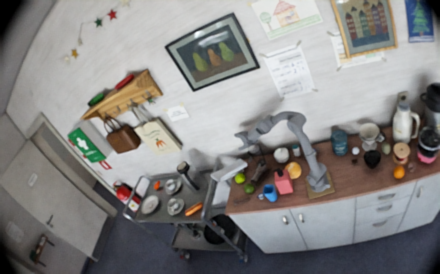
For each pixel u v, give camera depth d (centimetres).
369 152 101.7
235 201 137.6
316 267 153.4
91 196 303.4
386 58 89.6
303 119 91.1
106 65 128.5
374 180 99.0
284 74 113.5
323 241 146.4
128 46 116.7
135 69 127.9
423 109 100.6
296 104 125.0
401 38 78.5
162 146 165.2
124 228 304.1
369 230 127.0
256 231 147.5
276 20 93.5
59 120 181.4
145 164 197.5
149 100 137.2
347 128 128.0
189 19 101.0
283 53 105.2
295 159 139.5
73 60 128.3
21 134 225.5
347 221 121.0
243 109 135.3
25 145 212.1
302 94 119.5
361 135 110.1
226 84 125.3
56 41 117.2
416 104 100.5
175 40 109.2
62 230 234.3
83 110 163.6
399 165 94.9
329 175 116.7
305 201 114.0
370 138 105.5
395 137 102.9
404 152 91.3
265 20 94.8
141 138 172.9
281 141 147.2
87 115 139.3
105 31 110.4
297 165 131.0
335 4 78.8
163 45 113.8
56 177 252.2
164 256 234.3
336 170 117.4
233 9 93.9
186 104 140.8
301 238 146.3
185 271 207.5
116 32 110.5
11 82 145.4
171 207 155.5
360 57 94.7
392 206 103.2
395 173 89.1
